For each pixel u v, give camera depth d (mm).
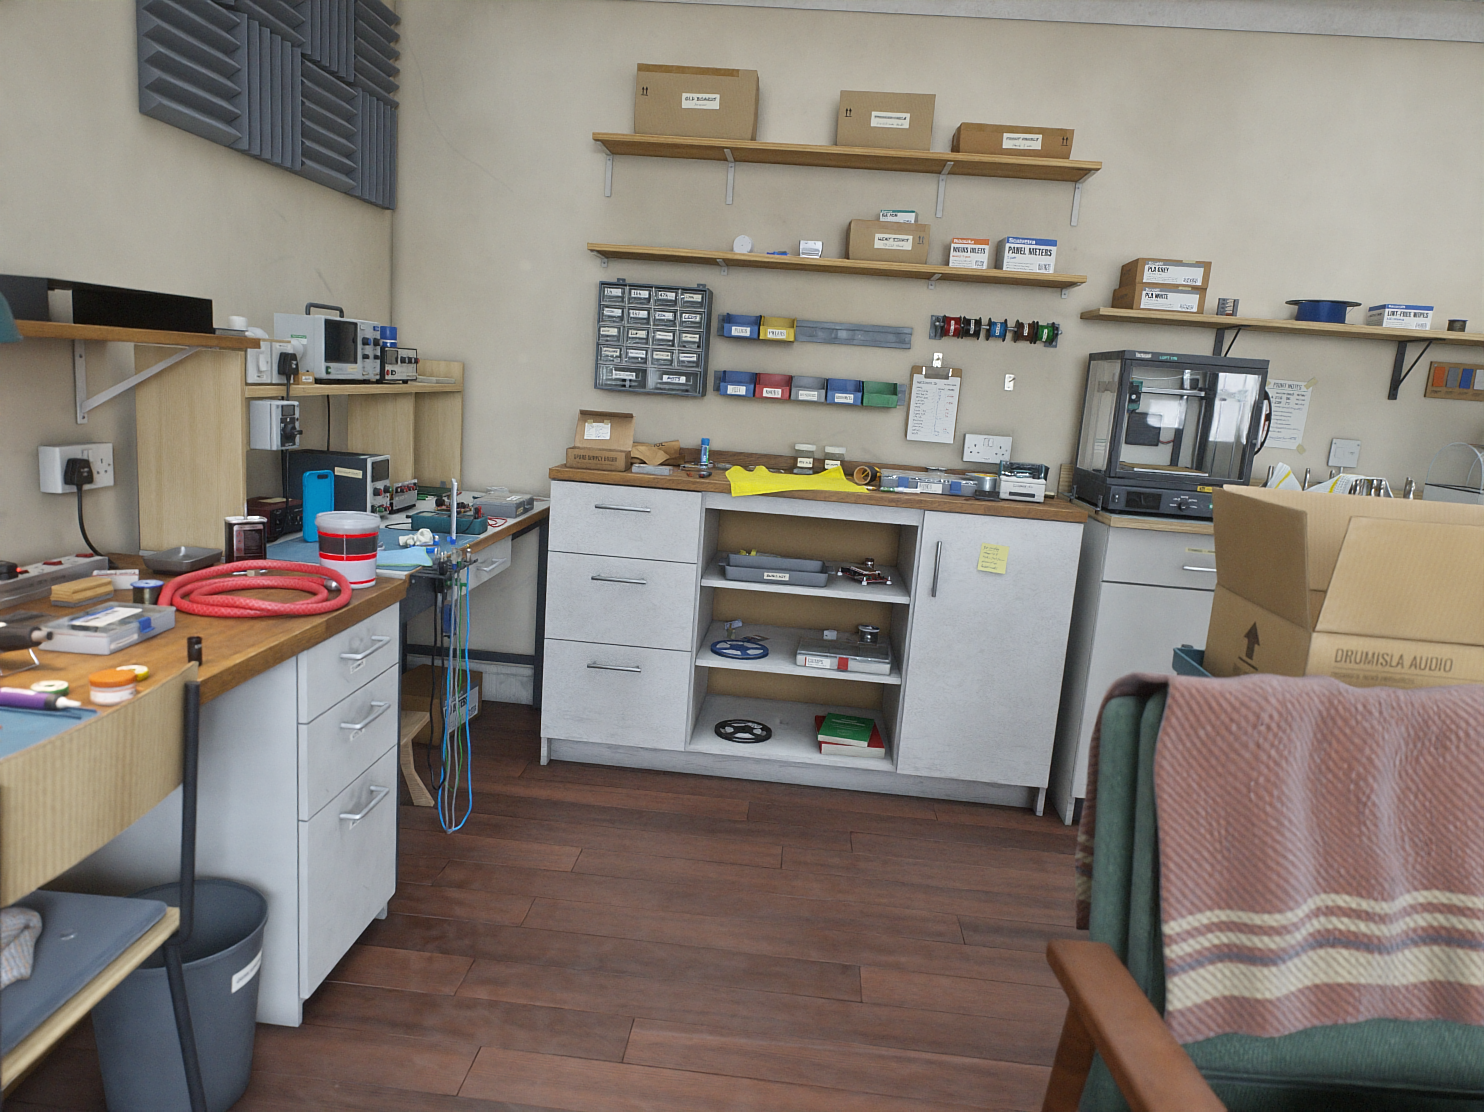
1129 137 3080
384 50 3083
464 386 3383
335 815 1825
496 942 2092
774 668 2927
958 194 3149
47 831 1012
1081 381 3216
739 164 3187
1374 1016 1096
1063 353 3206
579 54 3169
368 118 2974
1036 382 3228
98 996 1155
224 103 2286
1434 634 1343
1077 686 2869
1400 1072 1129
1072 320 3186
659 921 2218
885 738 3158
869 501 2780
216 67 2268
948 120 3114
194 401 2064
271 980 1776
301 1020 1800
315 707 1711
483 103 3219
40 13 1787
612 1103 1661
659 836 2620
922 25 3073
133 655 1439
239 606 1661
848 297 3230
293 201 2683
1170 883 1100
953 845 2696
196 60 2206
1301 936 1096
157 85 2071
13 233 1770
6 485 1803
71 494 1964
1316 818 1113
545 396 3366
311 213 2782
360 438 3037
